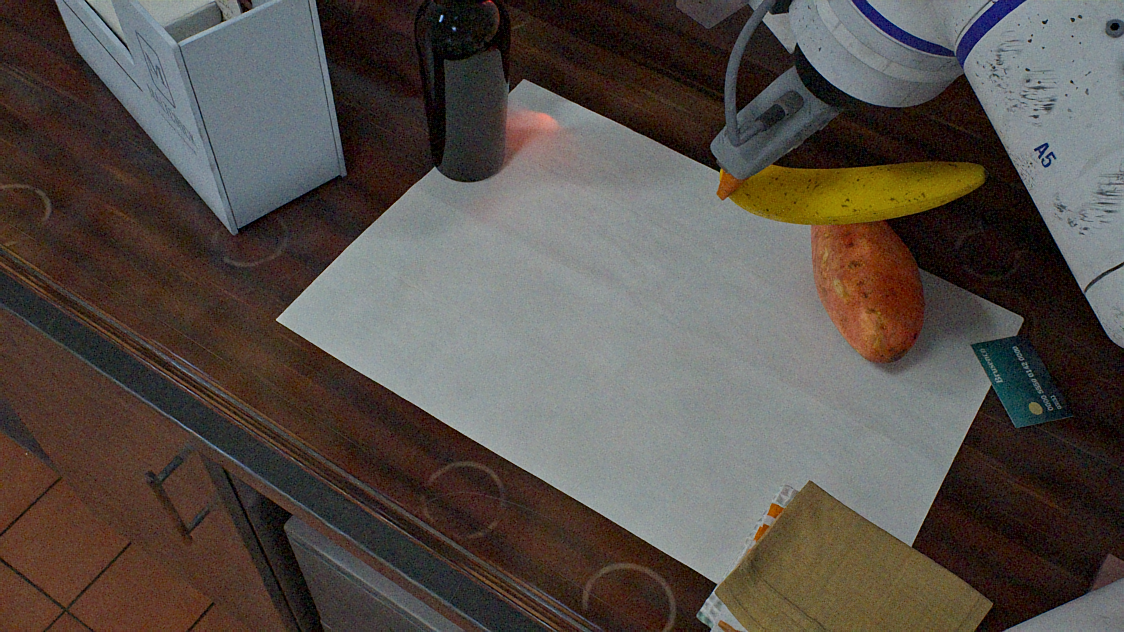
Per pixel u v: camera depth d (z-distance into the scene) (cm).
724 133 57.9
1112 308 40.5
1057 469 89.1
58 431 147.7
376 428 89.8
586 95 113.3
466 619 96.7
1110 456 90.0
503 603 97.4
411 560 99.5
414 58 115.9
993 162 99.1
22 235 100.6
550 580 82.6
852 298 90.3
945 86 53.4
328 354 93.9
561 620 82.1
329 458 88.3
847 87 53.0
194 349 93.9
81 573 190.9
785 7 54.4
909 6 46.8
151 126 104.8
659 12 109.4
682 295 98.4
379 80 113.8
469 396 91.7
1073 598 82.8
